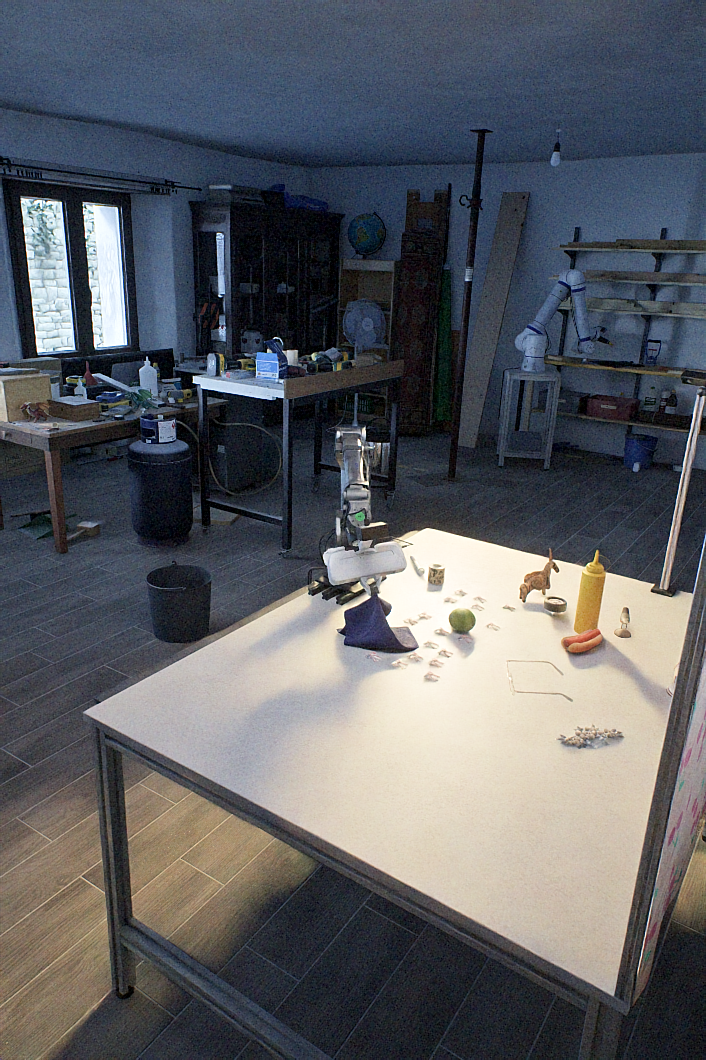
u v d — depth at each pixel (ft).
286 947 6.451
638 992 3.317
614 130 17.166
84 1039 5.677
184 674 5.649
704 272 20.687
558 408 22.476
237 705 5.292
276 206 22.896
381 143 19.980
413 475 20.311
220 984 5.305
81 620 11.829
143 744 4.852
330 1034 5.767
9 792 8.123
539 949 3.533
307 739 4.954
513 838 4.188
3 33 10.998
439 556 8.055
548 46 10.395
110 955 5.883
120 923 5.709
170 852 7.397
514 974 6.301
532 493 19.150
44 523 15.777
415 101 14.523
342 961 6.346
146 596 12.714
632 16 9.022
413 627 6.496
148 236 21.920
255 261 23.750
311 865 7.303
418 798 4.461
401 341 23.953
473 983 6.212
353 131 18.254
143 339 22.855
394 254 25.543
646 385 22.234
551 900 3.801
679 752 2.870
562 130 17.393
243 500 17.747
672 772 2.907
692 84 12.397
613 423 23.030
